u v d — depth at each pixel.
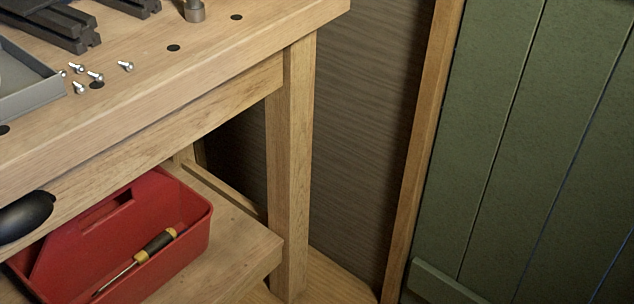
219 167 1.743
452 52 1.003
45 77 0.697
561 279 1.092
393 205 1.302
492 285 1.221
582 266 1.046
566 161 0.961
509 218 1.101
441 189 1.180
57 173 0.648
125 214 1.176
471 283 1.261
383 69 1.123
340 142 1.315
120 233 1.189
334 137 1.321
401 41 1.061
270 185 1.241
